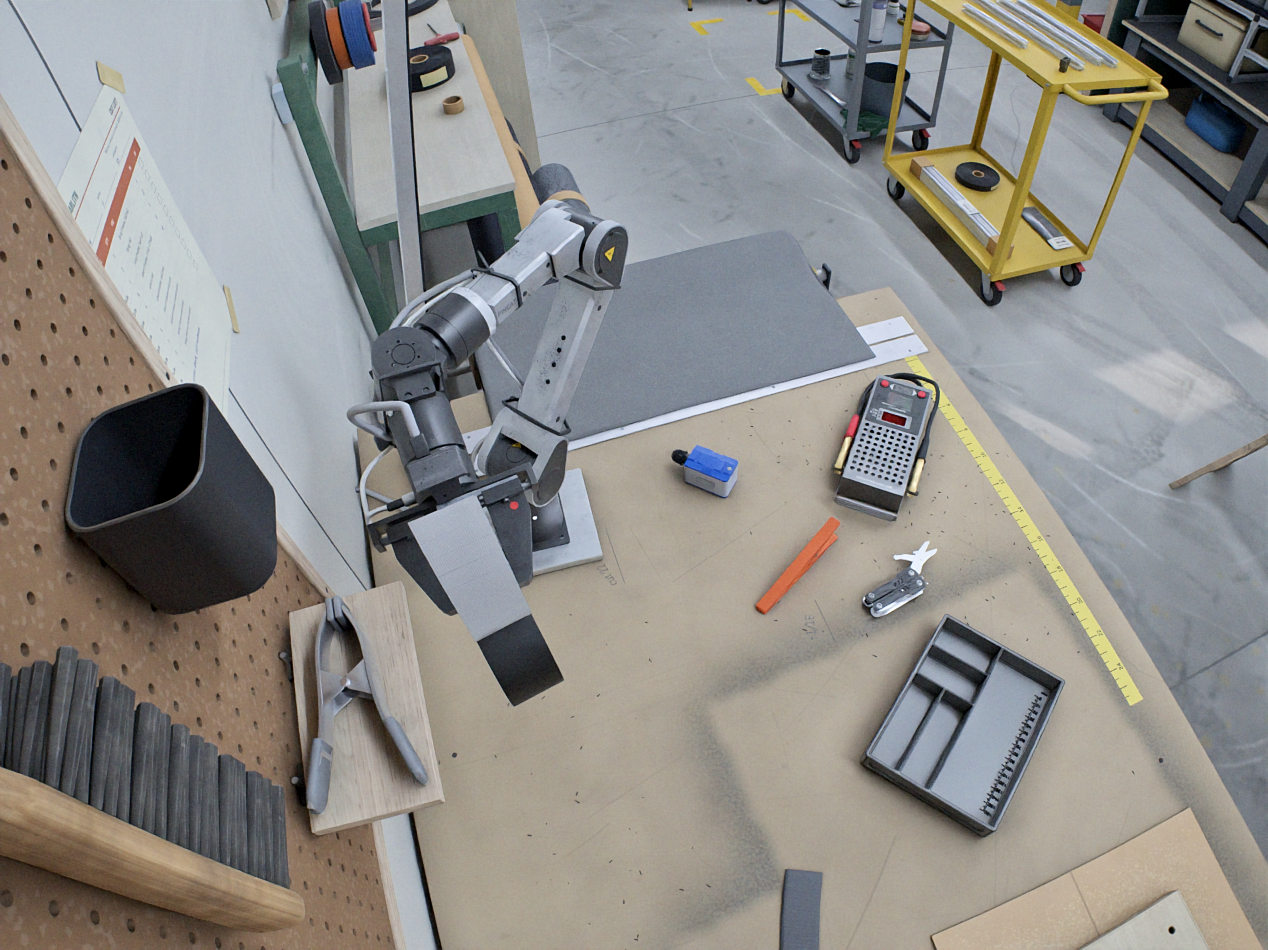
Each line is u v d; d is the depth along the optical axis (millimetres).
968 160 2875
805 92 3183
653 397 1174
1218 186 2867
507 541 649
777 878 779
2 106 308
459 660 947
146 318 520
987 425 1119
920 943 725
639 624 965
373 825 642
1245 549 1945
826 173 3058
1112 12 3016
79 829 210
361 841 601
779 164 3108
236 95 903
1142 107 2029
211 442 345
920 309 2558
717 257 1351
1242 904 698
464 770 865
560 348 878
